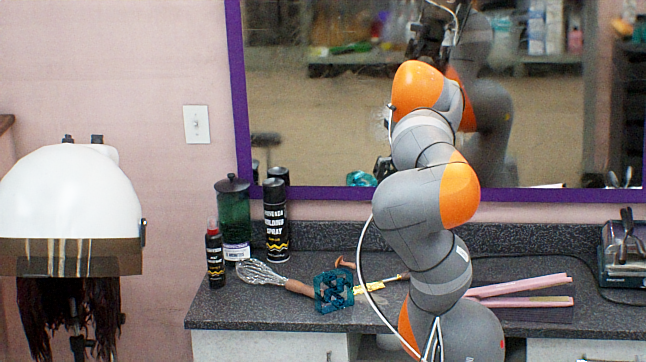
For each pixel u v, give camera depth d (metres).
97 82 3.907
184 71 3.857
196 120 3.905
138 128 3.945
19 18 3.863
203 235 4.050
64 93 3.934
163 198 4.022
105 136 3.969
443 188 2.833
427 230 2.873
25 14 3.856
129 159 3.987
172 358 4.231
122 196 3.502
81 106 3.942
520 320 3.559
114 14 3.820
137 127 3.944
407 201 2.838
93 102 3.932
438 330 3.047
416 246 2.915
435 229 2.870
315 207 3.966
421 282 2.984
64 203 3.405
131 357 4.249
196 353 3.716
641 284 3.678
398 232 2.882
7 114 3.976
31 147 4.015
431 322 3.077
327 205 3.959
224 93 3.867
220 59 3.829
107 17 3.826
